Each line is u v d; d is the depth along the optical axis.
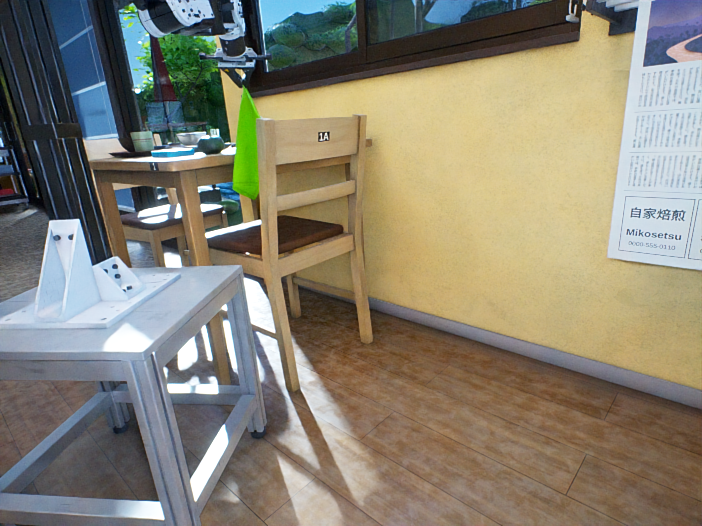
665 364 1.131
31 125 0.712
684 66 0.786
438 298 1.589
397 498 0.904
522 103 1.197
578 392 1.199
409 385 1.289
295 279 1.748
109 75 3.073
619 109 1.046
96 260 0.805
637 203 0.896
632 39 0.992
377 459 1.013
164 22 0.740
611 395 1.176
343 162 1.509
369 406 1.207
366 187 1.682
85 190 0.775
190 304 0.784
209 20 0.807
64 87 0.735
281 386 1.333
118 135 3.260
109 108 3.256
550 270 1.272
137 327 0.703
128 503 0.772
